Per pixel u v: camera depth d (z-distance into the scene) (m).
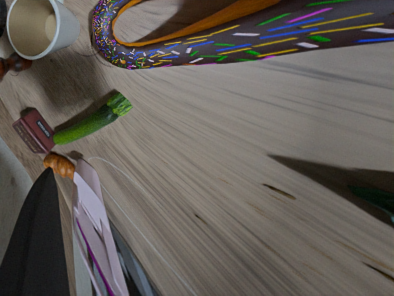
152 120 0.107
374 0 0.058
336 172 0.086
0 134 0.359
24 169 0.314
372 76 0.075
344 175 0.085
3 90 0.406
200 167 0.106
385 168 0.082
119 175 0.155
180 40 0.070
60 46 0.118
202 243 0.130
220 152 0.097
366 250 0.093
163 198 0.132
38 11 0.154
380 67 0.074
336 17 0.060
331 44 0.062
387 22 0.059
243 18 0.065
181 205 0.125
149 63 0.078
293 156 0.088
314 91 0.079
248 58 0.066
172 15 0.085
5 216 0.248
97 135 0.162
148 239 0.165
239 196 0.104
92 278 0.134
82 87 0.172
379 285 0.096
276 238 0.105
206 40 0.067
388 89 0.075
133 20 0.095
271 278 0.115
